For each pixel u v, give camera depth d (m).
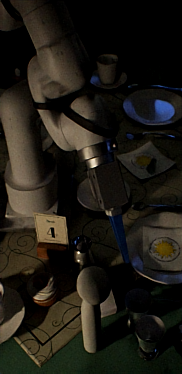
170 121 1.360
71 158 1.185
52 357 0.844
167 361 0.839
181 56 2.832
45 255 1.001
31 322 0.895
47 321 0.897
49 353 0.849
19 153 0.987
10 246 1.035
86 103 0.782
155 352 0.843
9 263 1.000
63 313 0.910
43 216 0.951
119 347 0.859
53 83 0.770
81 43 0.763
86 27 2.458
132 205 1.118
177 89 1.524
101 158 0.807
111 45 2.913
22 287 0.954
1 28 0.797
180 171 1.225
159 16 2.710
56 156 1.178
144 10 2.768
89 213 1.111
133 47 2.922
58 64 0.748
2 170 1.226
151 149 1.287
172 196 1.155
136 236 1.037
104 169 0.780
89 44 2.520
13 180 1.053
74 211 1.115
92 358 0.843
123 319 0.902
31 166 1.014
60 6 0.729
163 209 1.121
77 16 2.398
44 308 0.918
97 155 0.795
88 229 1.073
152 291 0.950
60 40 0.735
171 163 1.234
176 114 1.397
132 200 1.144
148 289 0.953
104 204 0.787
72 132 0.806
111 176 0.784
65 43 0.739
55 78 0.762
